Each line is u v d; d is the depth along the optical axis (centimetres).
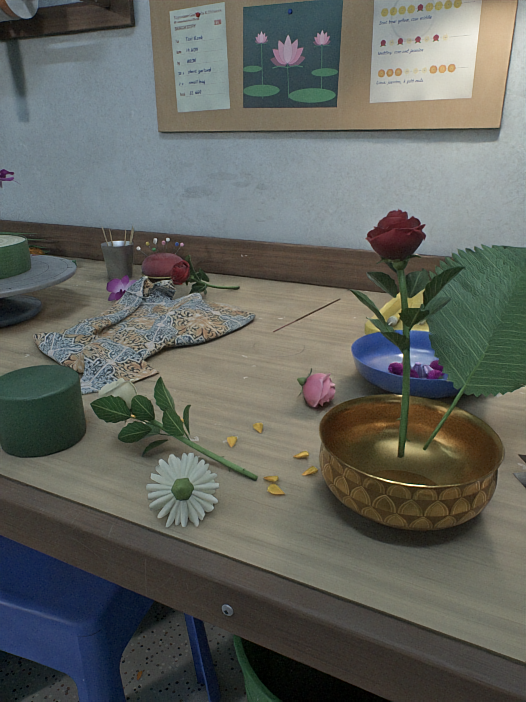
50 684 117.9
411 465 42.5
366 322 71.1
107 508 38.6
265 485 41.2
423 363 60.6
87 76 106.2
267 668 88.6
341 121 86.9
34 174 120.6
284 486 41.0
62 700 114.5
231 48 90.8
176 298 90.0
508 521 37.2
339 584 32.0
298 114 89.6
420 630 29.0
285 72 88.2
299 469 43.2
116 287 88.4
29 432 43.9
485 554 34.3
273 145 94.2
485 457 38.7
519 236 82.0
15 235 84.0
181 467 37.9
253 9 87.2
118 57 101.8
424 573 32.8
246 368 62.3
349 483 34.4
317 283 97.4
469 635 28.7
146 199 109.6
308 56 85.8
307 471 42.6
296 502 39.2
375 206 90.0
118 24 98.1
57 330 75.0
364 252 91.7
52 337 66.2
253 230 101.3
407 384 36.0
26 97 114.5
